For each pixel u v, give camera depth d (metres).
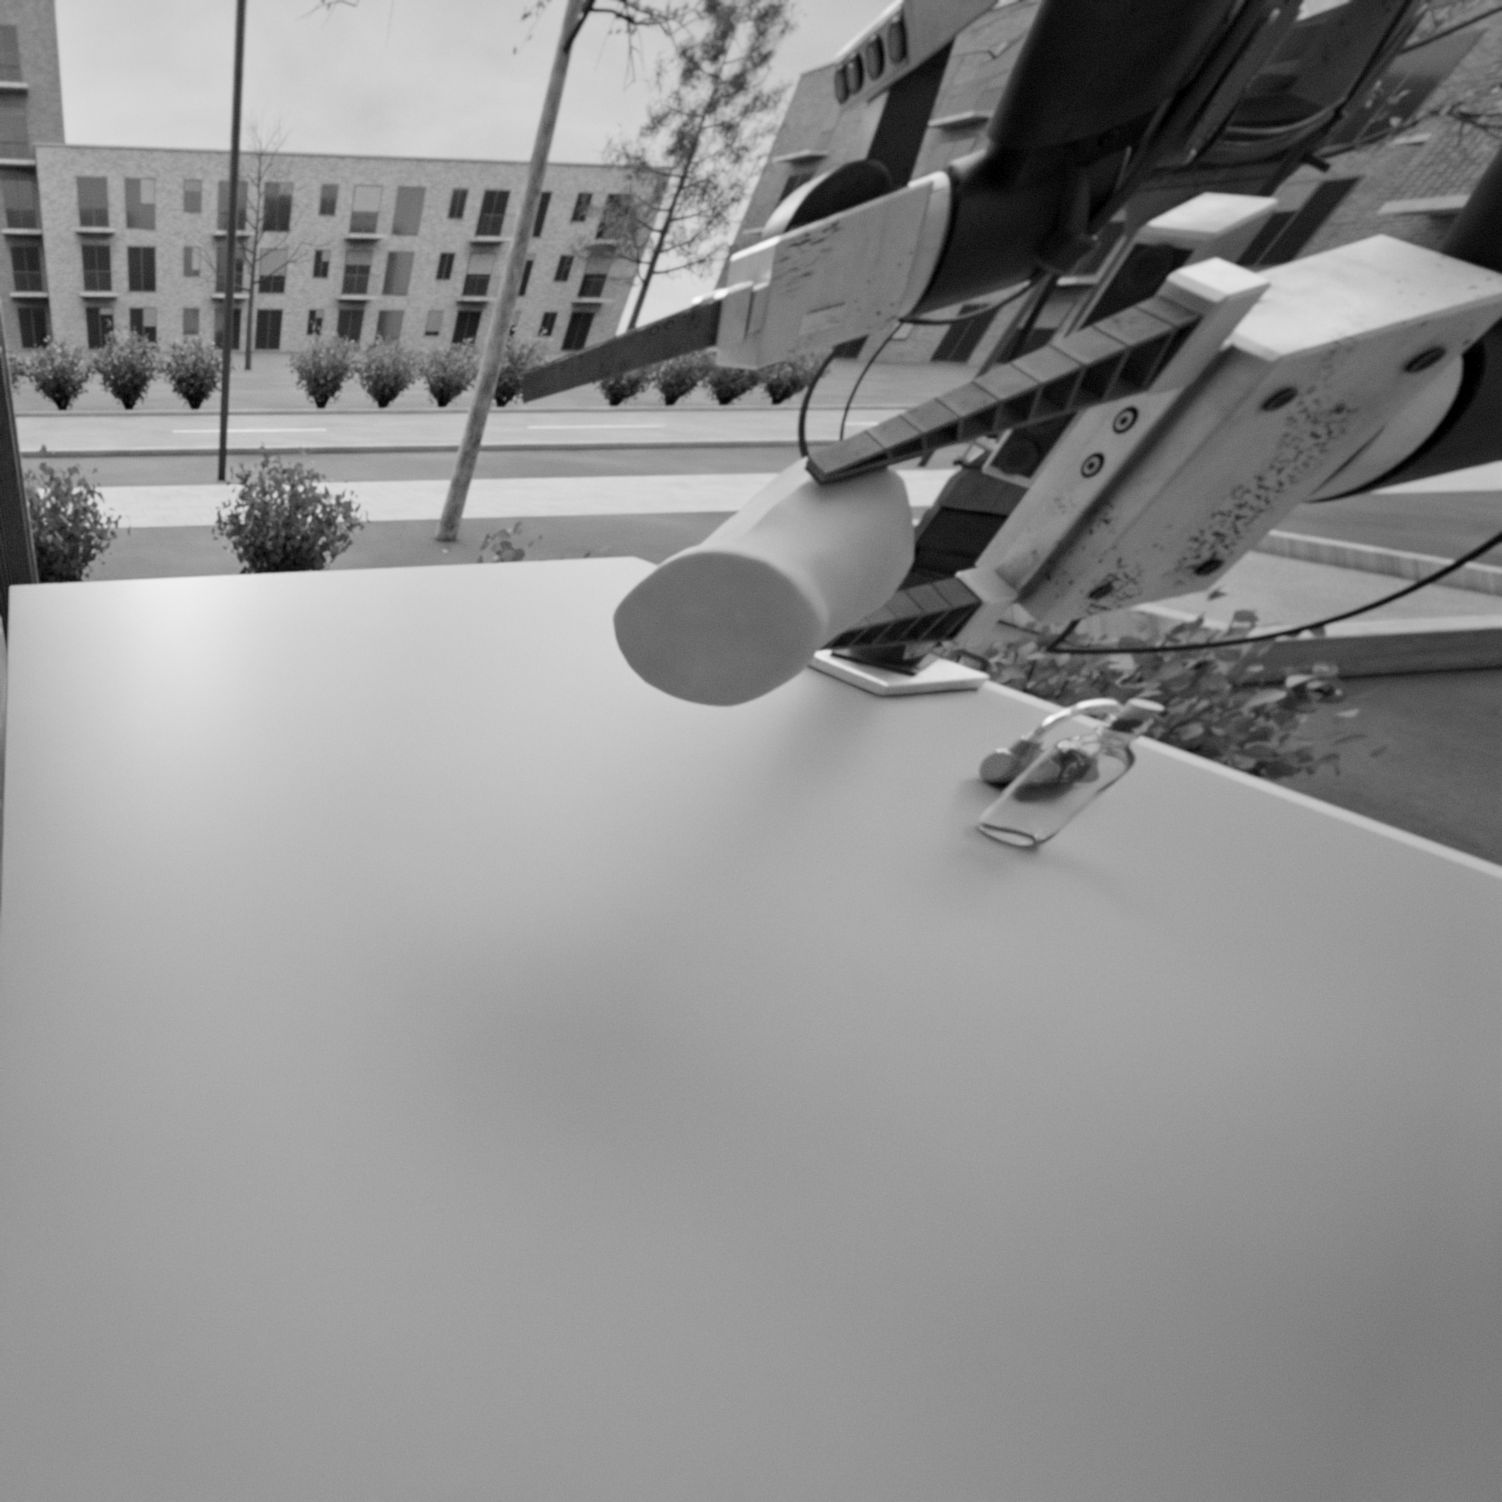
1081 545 0.261
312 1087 0.321
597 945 0.396
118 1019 0.352
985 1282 0.256
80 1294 0.251
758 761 0.567
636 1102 0.315
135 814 0.501
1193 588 0.265
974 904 0.426
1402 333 0.196
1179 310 0.209
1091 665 1.501
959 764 0.565
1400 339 0.198
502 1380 0.231
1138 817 0.504
